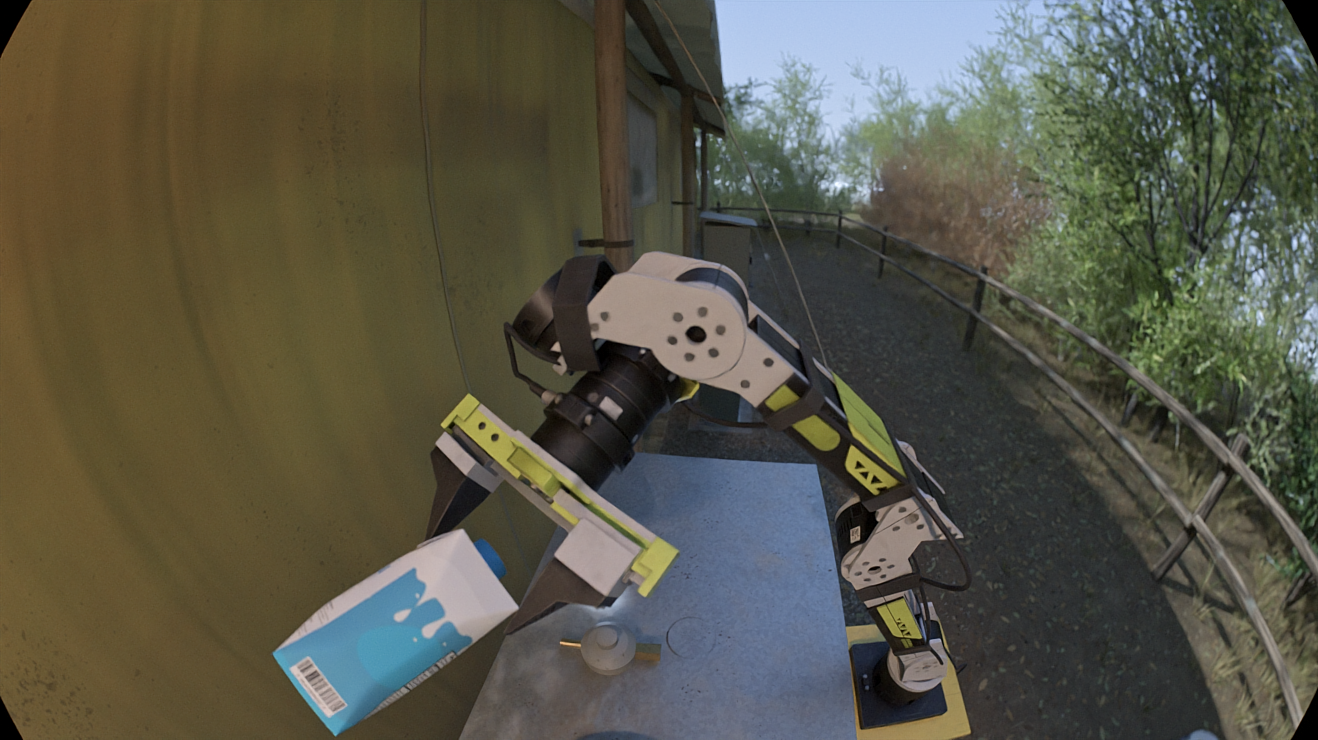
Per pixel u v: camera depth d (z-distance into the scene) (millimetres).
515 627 197
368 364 562
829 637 448
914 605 372
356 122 441
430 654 158
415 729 559
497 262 942
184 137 183
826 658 420
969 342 3066
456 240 765
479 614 182
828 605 494
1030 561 1160
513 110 889
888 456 235
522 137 964
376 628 145
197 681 175
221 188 258
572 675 419
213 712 175
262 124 286
